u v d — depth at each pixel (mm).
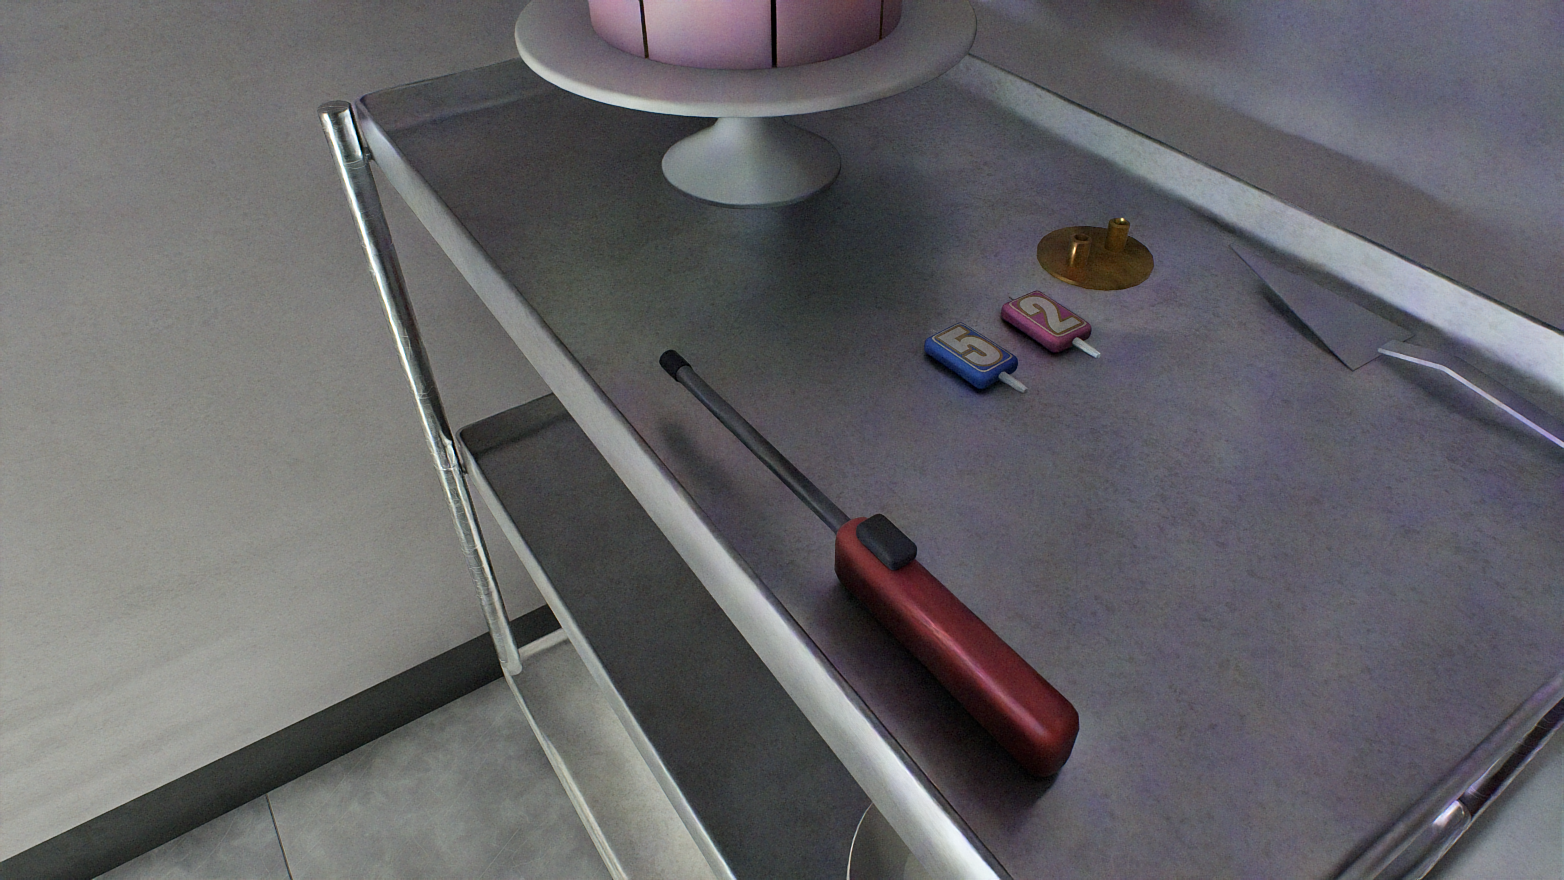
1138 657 400
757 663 802
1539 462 483
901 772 335
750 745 747
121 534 944
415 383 895
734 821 702
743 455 491
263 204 851
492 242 646
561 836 1196
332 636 1159
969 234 649
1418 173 671
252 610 1076
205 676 1089
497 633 1137
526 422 1014
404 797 1235
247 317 897
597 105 805
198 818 1199
